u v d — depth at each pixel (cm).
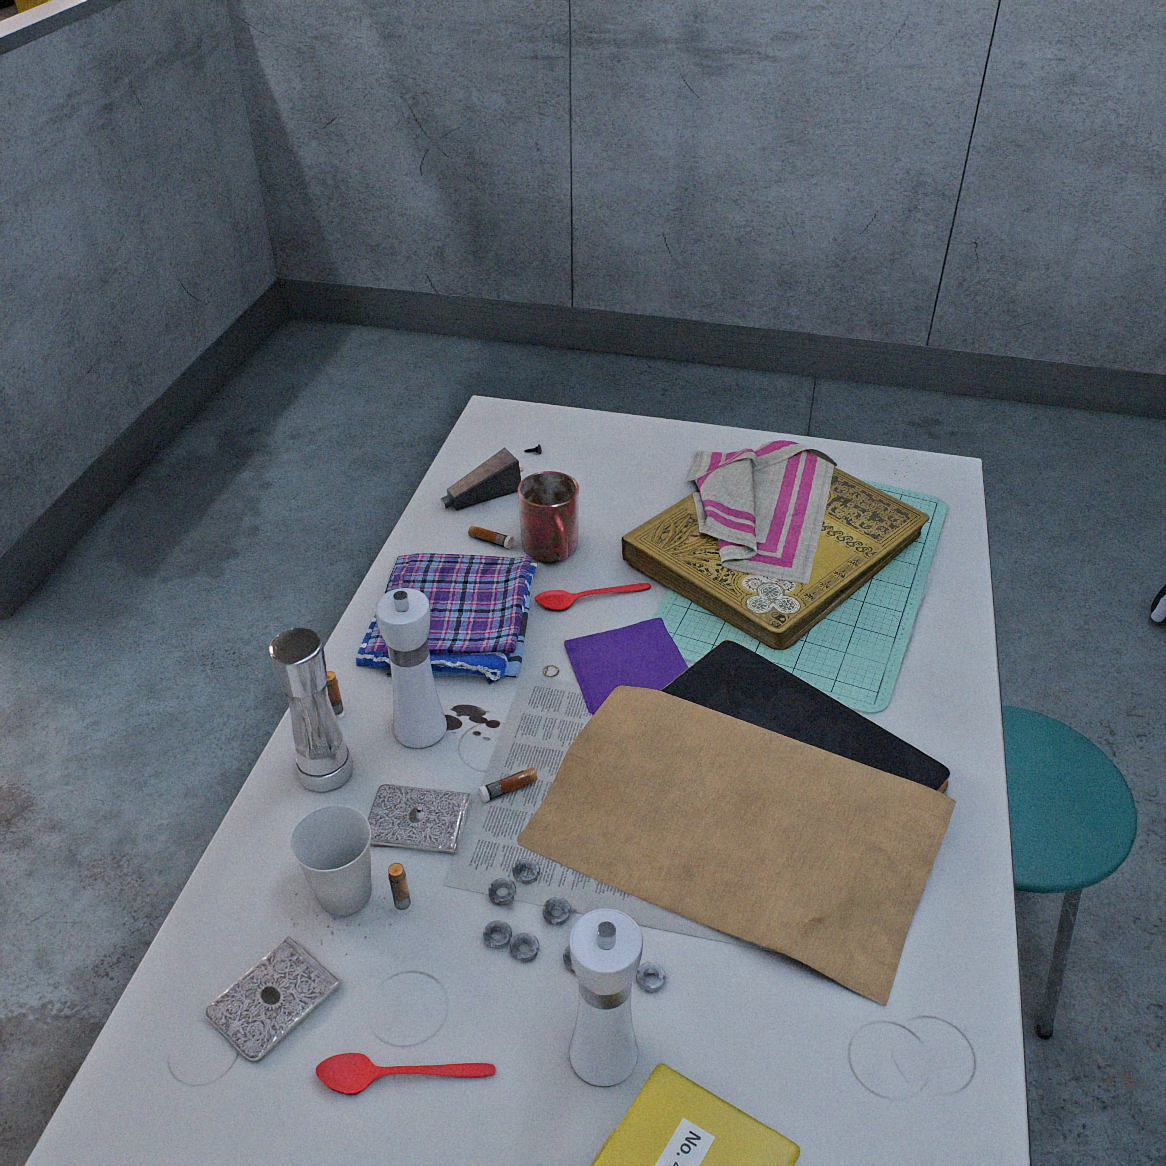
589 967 79.9
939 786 112.0
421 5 283.0
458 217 319.6
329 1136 88.3
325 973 98.6
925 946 101.5
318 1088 91.4
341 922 103.6
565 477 143.3
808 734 117.4
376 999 97.6
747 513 143.2
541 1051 93.9
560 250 319.1
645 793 111.7
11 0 699.9
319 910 104.6
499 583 137.2
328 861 106.1
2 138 221.0
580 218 311.3
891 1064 92.8
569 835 110.8
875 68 268.0
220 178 304.8
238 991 97.1
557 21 278.0
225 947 101.5
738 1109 83.8
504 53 286.3
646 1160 80.7
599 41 278.9
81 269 252.6
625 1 271.3
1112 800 149.9
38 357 242.8
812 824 108.4
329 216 328.8
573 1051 91.6
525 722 122.9
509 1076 92.2
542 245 319.4
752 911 102.1
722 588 133.9
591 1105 90.4
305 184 323.8
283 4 290.6
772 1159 80.7
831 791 111.4
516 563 141.9
